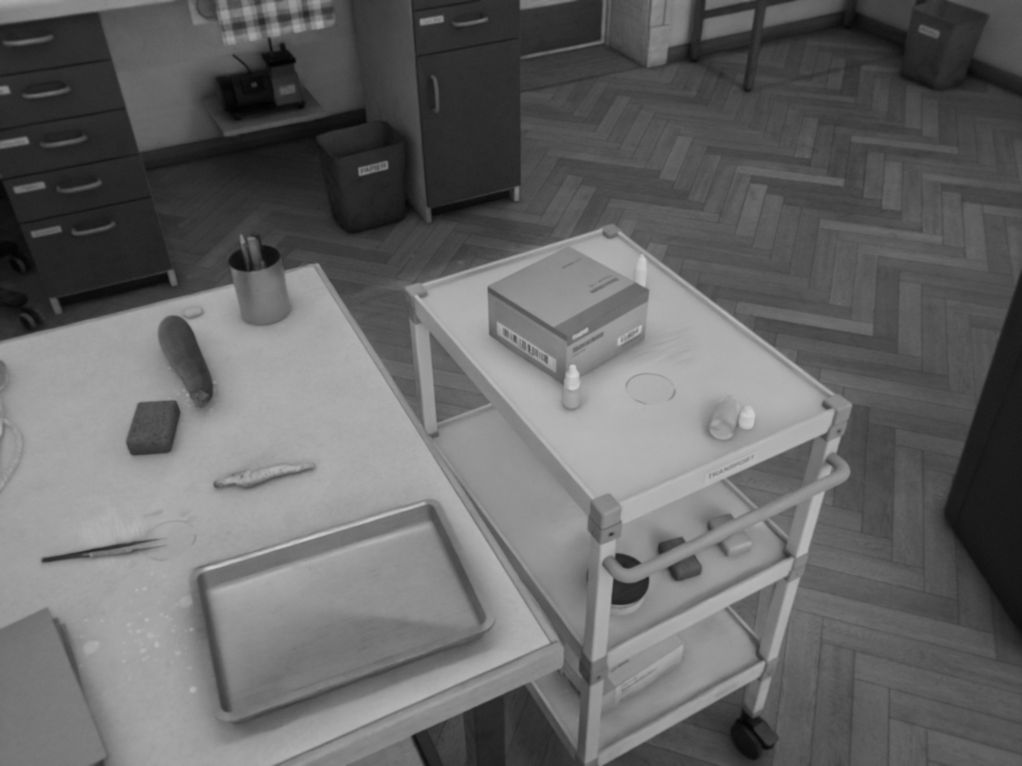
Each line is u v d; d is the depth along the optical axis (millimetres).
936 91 4318
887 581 2139
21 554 1108
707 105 4237
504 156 3387
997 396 1999
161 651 1001
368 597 1051
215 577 1056
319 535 1085
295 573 1079
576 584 1451
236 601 1049
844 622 2053
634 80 4477
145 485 1194
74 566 1093
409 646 1000
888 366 2750
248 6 2672
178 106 3725
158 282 3133
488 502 1588
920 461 2441
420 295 1514
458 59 3090
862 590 2120
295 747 914
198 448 1246
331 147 3353
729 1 4627
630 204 3531
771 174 3706
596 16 4745
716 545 1510
